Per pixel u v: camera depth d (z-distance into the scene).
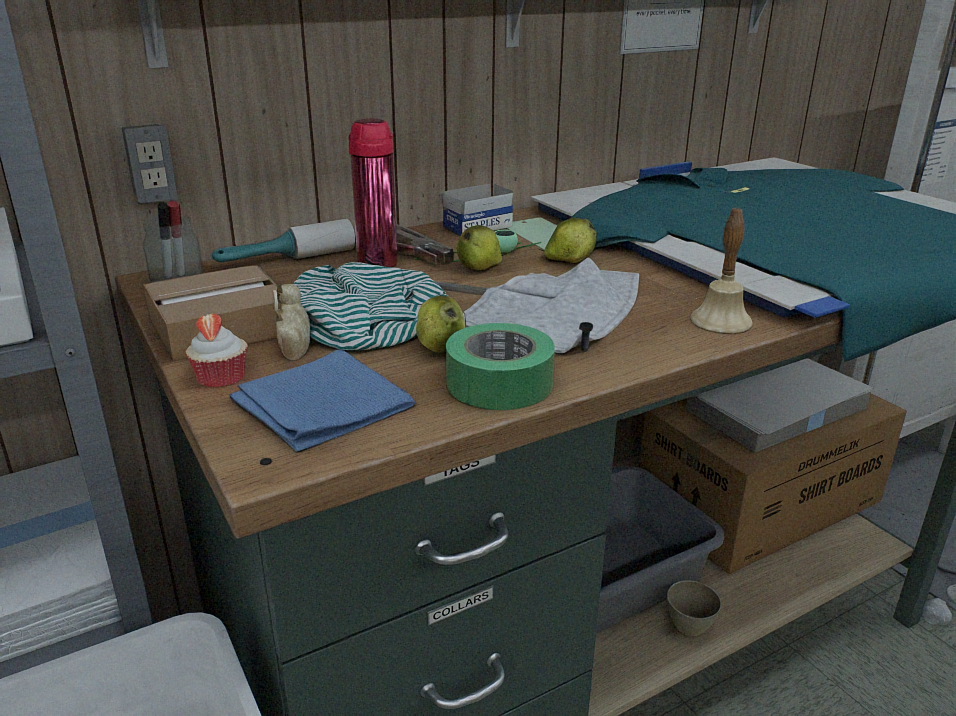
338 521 0.849
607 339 1.054
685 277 1.257
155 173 1.198
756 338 1.059
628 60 1.611
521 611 1.068
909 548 1.744
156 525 1.484
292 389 0.907
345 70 1.330
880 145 2.130
